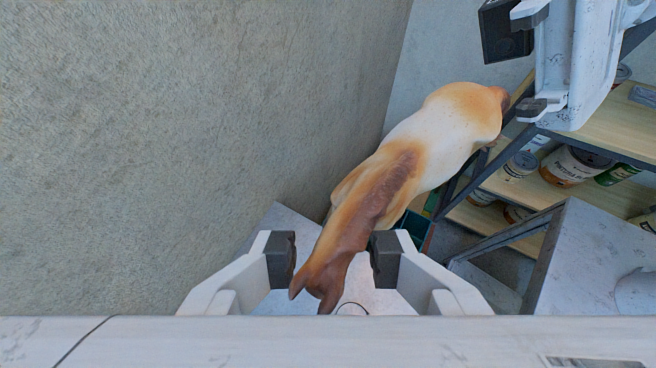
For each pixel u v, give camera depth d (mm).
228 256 512
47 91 175
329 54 516
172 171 298
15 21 150
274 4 325
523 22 174
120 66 206
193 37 250
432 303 66
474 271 1195
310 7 393
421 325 50
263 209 560
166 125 265
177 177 308
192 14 239
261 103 390
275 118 443
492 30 269
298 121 524
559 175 954
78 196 221
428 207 1450
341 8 478
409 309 457
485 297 1138
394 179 108
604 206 952
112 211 254
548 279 527
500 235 868
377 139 1539
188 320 52
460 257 1169
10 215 186
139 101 231
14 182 180
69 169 206
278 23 346
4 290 203
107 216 252
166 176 293
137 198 273
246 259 82
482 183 1023
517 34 258
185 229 362
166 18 221
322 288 85
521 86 778
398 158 125
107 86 205
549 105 217
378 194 97
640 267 528
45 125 182
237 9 280
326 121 664
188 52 252
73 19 171
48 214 207
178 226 347
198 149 318
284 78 415
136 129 240
